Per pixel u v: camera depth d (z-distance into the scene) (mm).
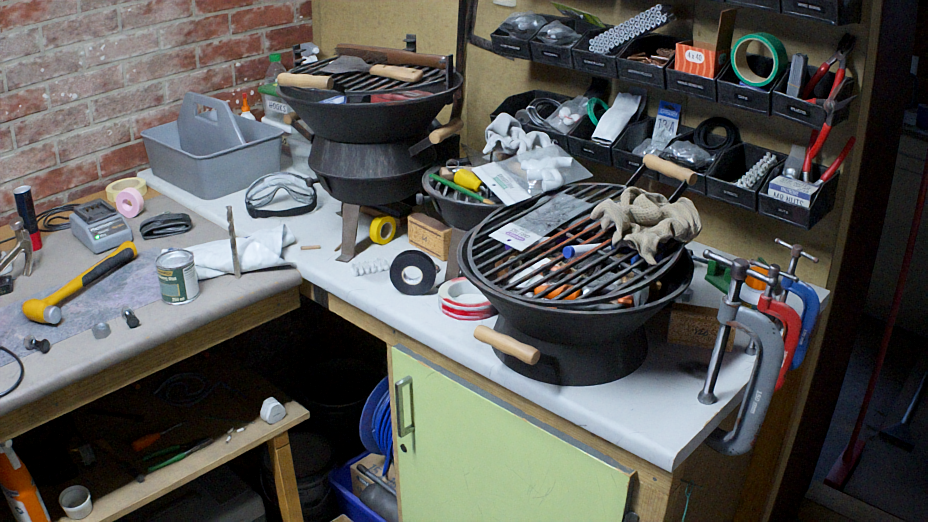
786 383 1490
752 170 1358
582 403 1100
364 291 1391
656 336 1259
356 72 1454
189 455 1518
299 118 1540
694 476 1318
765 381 1011
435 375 1312
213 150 1889
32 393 1128
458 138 1762
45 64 1670
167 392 1701
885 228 2967
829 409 1904
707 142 1474
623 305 1060
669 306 1324
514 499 1278
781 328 1276
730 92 1251
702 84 1283
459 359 1243
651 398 1108
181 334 1329
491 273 1131
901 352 2926
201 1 1943
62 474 1401
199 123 1898
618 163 1475
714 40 1397
